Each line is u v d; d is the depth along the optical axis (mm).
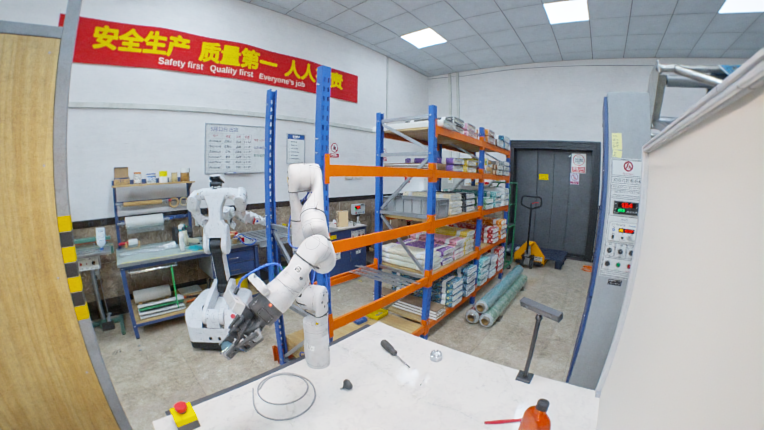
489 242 3510
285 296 641
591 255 4662
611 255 1443
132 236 2519
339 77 4515
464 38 4335
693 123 286
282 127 3895
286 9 3423
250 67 3339
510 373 960
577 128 4622
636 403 374
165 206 2808
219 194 2298
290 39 3728
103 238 1935
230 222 2874
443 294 2790
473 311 2775
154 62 2416
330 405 825
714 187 235
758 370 111
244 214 2561
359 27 4128
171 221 2864
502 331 2591
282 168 3990
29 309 511
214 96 3072
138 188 2542
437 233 3204
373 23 3993
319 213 785
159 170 2706
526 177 5653
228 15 2952
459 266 2799
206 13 2731
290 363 1044
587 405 716
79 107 1902
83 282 2100
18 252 489
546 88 4880
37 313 530
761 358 112
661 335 358
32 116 485
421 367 1043
